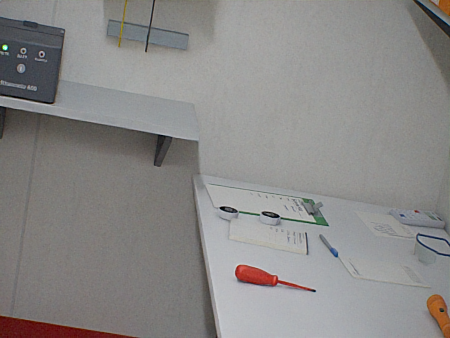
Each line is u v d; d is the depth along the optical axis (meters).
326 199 4.083
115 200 4.116
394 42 4.057
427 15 4.043
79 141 4.063
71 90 3.907
